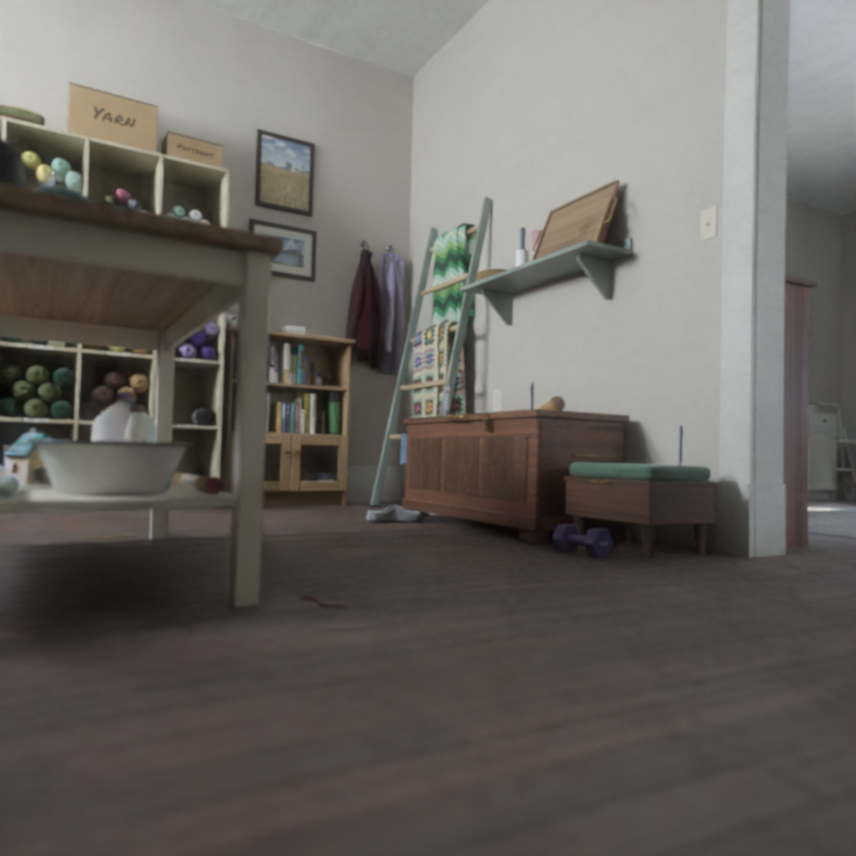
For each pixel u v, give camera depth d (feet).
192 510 11.678
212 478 5.005
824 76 15.276
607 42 10.119
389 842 1.867
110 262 4.267
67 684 3.046
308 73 14.299
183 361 11.771
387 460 13.538
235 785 2.161
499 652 3.664
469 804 2.076
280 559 6.612
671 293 8.859
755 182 7.865
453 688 3.086
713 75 8.475
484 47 13.010
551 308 10.938
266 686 3.057
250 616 4.323
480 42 13.140
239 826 1.930
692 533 8.339
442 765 2.326
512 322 11.832
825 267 23.045
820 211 22.968
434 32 13.912
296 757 2.361
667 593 5.434
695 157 8.640
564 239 10.149
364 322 14.268
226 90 13.464
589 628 4.238
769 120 7.980
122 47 12.577
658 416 8.952
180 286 5.758
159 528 7.860
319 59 14.426
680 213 8.798
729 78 8.197
